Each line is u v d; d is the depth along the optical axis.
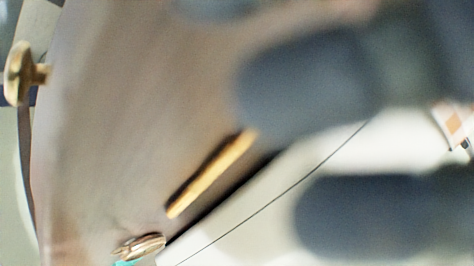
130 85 0.053
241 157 0.153
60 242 0.095
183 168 0.113
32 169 0.176
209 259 0.210
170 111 0.072
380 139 0.131
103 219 0.106
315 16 0.072
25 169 0.368
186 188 0.134
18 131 0.397
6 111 0.520
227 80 0.076
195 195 0.132
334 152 0.148
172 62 0.056
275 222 0.172
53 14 0.523
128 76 0.051
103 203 0.092
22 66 0.075
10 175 0.442
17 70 0.073
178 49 0.054
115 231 0.131
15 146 0.498
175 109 0.072
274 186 0.172
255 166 0.195
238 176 0.190
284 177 0.167
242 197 0.187
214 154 0.122
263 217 0.177
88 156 0.063
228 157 0.116
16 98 0.078
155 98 0.063
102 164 0.071
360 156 0.139
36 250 0.391
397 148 0.125
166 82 0.060
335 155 0.148
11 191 0.422
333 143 0.148
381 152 0.131
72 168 0.062
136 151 0.078
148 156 0.085
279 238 0.171
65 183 0.065
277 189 0.171
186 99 0.072
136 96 0.058
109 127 0.060
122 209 0.110
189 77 0.064
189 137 0.092
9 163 0.456
